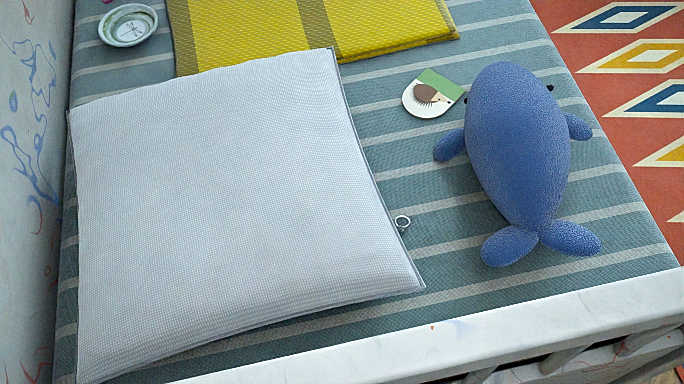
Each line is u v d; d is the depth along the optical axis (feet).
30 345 2.027
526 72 2.215
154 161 2.044
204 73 2.306
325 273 1.857
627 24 4.698
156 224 1.916
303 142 2.060
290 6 2.942
